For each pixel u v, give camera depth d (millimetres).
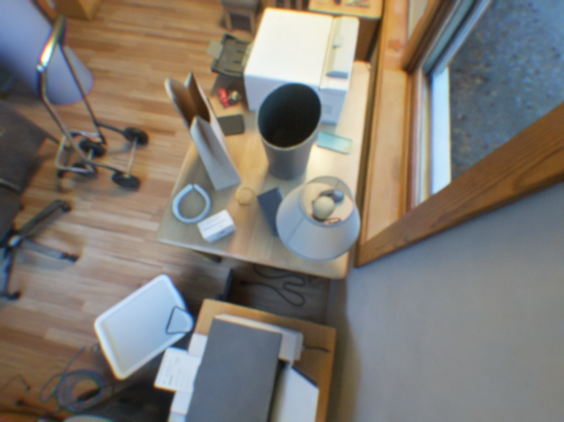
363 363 704
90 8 2422
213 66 1098
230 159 869
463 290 362
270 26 1049
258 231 955
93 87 2188
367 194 977
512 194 288
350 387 776
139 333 1336
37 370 1460
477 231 357
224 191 1014
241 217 976
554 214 253
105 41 2381
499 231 318
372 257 746
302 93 846
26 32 1666
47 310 1571
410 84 1159
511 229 300
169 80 749
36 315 1562
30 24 1672
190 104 827
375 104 1125
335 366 1008
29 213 1795
